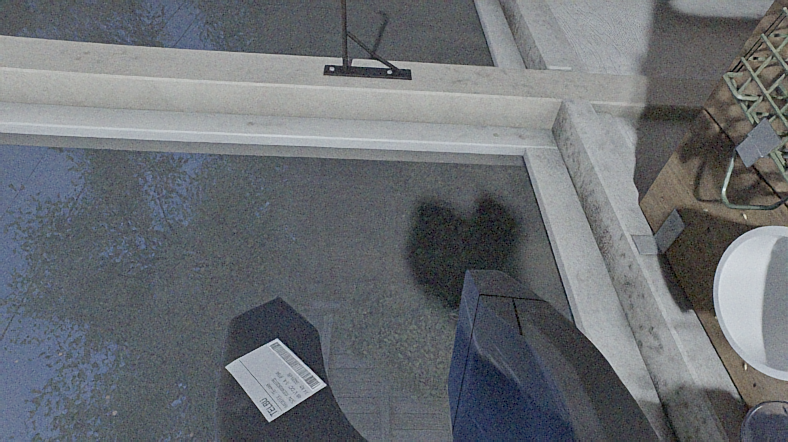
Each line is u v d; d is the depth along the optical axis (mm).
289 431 84
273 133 650
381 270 4281
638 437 87
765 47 360
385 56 906
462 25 1031
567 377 99
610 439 86
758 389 357
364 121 687
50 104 654
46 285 502
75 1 951
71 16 908
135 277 518
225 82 638
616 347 463
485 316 126
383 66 700
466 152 683
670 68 828
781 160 299
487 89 679
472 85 684
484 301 128
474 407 142
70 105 656
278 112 677
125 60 652
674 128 696
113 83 632
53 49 654
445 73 701
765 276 322
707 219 410
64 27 877
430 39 972
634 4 1022
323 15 1008
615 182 551
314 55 887
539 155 667
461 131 690
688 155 441
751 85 371
